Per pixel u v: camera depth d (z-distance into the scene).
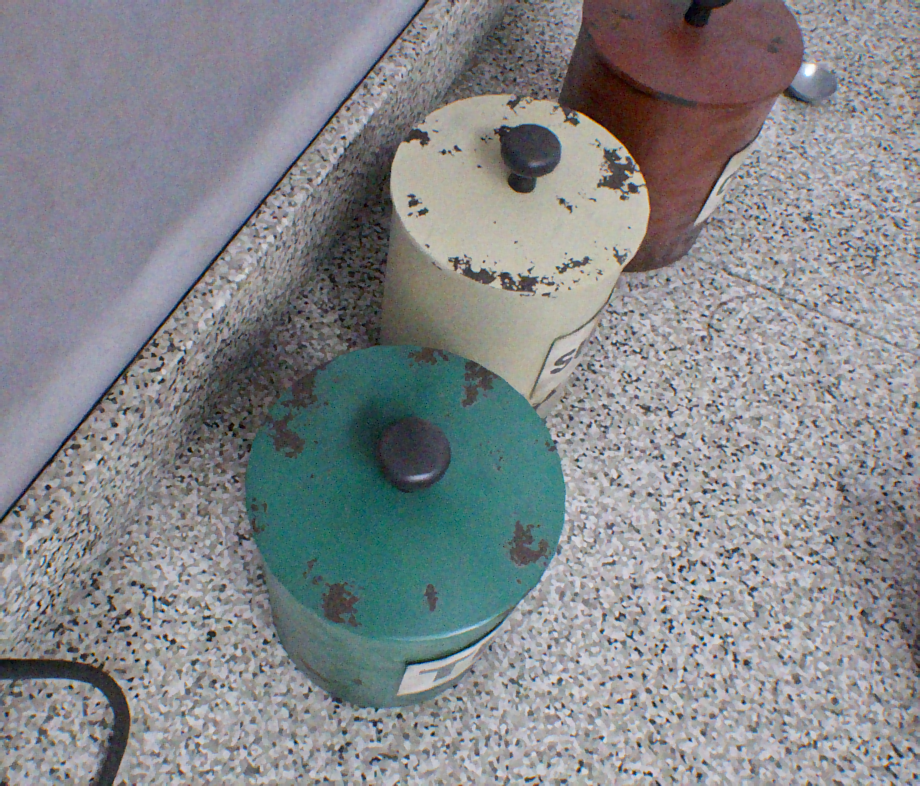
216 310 0.393
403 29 0.501
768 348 0.492
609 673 0.398
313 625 0.296
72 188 0.291
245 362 0.454
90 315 0.336
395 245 0.374
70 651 0.384
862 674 0.407
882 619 0.421
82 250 0.312
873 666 0.409
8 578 0.329
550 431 0.456
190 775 0.364
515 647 0.400
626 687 0.395
